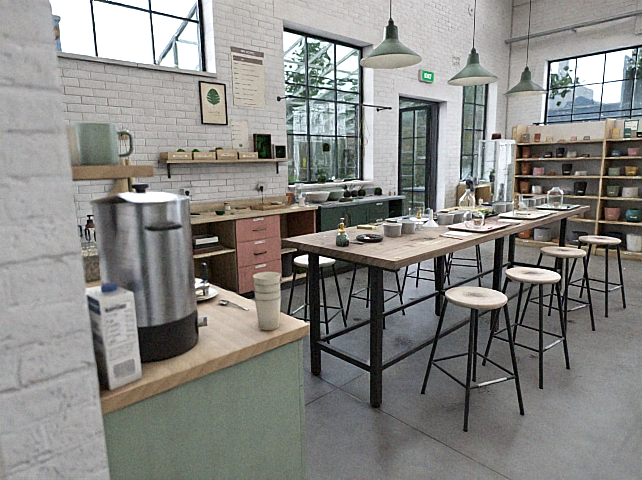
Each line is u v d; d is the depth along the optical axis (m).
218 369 1.047
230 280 4.193
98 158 0.862
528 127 6.661
